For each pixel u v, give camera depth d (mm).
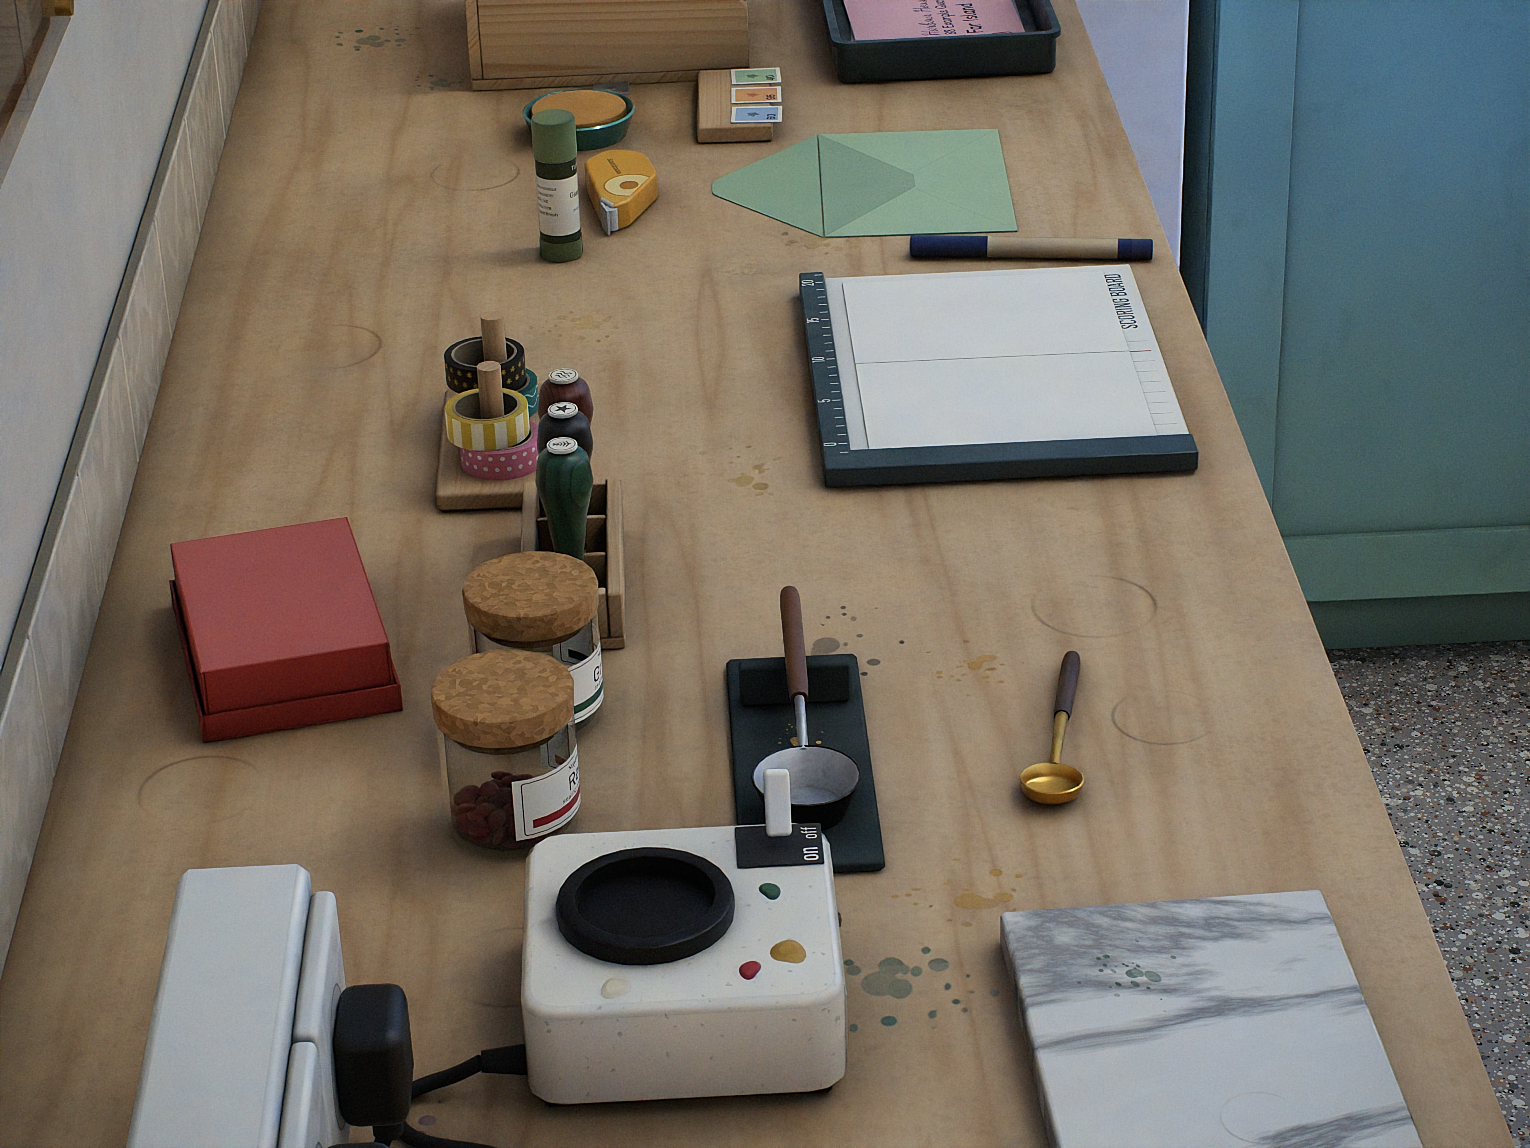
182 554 1524
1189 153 3036
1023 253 1871
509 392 1649
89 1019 1269
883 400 1700
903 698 1459
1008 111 2080
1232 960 1254
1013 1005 1259
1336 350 3023
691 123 2078
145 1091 1029
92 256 1619
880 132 2052
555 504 1478
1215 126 2899
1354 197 2948
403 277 1881
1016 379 1717
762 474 1653
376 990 1122
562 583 1418
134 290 1694
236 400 1746
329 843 1372
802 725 1389
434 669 1494
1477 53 2885
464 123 2090
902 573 1559
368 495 1646
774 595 1544
